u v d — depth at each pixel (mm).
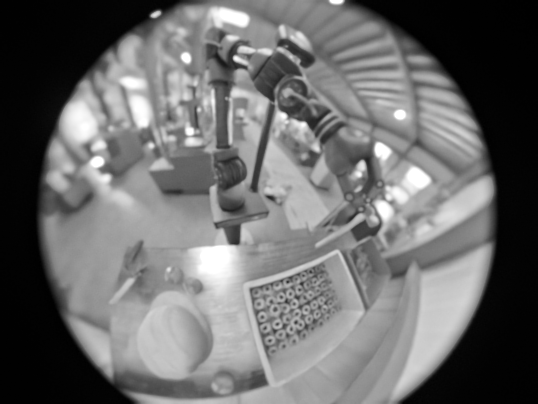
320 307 283
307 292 312
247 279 346
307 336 202
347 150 87
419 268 353
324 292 323
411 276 295
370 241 494
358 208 151
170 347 76
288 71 84
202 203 1399
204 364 112
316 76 4742
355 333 307
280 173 2611
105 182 865
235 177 372
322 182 2542
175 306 185
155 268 249
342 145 88
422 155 2982
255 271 373
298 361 120
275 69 84
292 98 106
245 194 598
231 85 170
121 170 1147
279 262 421
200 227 1166
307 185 2602
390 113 3307
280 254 446
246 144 3720
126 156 1186
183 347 94
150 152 2009
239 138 3959
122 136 889
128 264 176
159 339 77
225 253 386
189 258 326
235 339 197
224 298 280
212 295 274
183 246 955
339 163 120
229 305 269
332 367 160
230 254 390
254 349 185
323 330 215
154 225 949
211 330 197
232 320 238
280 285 309
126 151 1142
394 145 5178
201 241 1065
